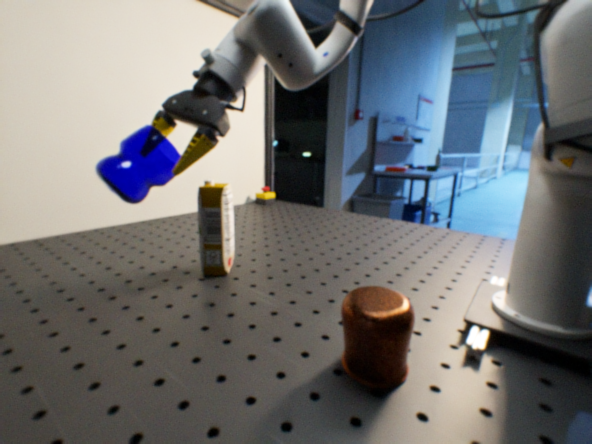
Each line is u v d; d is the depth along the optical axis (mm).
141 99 1039
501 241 949
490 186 9638
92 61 914
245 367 386
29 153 836
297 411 323
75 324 469
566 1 363
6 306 516
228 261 652
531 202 435
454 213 5396
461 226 4483
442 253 827
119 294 565
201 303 539
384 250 841
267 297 565
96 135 953
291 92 6037
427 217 3547
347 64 2750
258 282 627
